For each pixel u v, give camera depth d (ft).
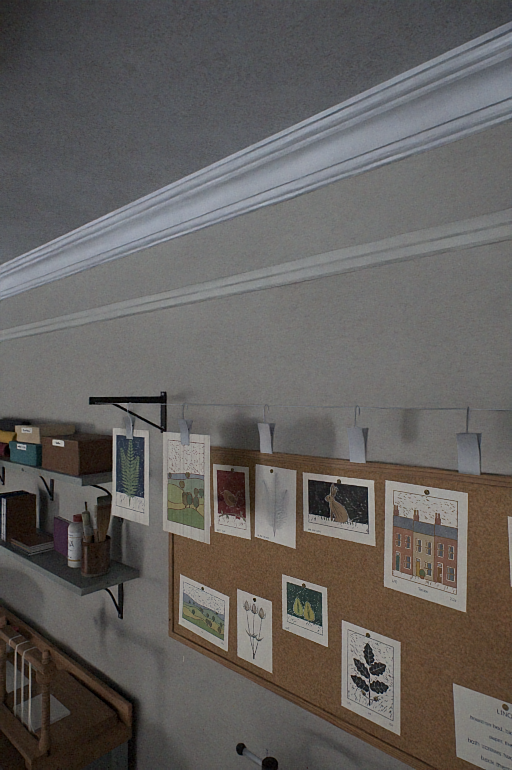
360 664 3.088
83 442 4.548
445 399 2.797
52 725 4.494
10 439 5.781
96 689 5.020
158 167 3.763
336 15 2.260
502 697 2.528
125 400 4.261
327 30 2.353
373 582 3.039
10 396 7.051
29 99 2.892
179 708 4.349
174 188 4.062
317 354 3.407
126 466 3.714
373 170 3.138
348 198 3.261
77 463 4.530
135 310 4.851
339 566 3.208
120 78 2.703
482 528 2.610
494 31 2.351
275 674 3.558
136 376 4.901
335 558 3.230
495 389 2.616
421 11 2.239
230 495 3.905
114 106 2.965
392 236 3.039
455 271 2.772
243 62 2.577
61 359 6.003
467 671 2.649
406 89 2.693
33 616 6.399
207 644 4.058
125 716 4.656
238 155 3.522
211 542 4.049
